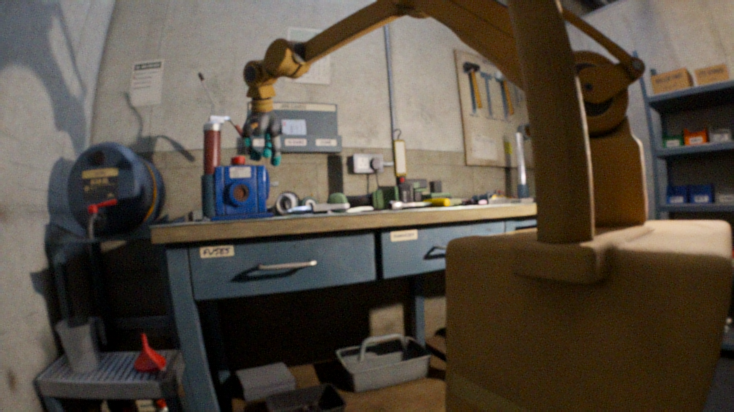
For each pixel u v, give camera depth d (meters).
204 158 0.952
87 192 0.693
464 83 1.761
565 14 0.308
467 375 0.370
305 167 1.404
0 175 0.417
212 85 1.218
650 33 1.467
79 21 0.699
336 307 1.466
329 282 0.747
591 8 2.830
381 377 1.130
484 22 0.411
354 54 1.494
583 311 0.236
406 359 1.278
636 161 0.303
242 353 1.279
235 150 1.274
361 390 1.107
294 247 0.713
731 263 0.134
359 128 1.510
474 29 0.420
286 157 1.368
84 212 0.690
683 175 1.457
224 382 1.154
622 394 0.192
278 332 1.351
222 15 1.212
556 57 0.216
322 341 1.436
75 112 0.824
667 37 1.355
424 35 1.670
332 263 0.751
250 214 0.716
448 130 1.728
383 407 1.000
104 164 0.717
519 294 0.301
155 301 1.124
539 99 0.229
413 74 1.636
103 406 0.810
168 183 1.154
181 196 1.179
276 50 0.634
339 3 1.454
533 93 0.234
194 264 0.619
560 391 0.250
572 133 0.217
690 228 0.288
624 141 0.302
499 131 1.874
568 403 0.240
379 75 1.552
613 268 0.211
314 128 1.414
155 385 0.599
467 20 0.424
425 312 1.669
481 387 0.347
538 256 0.239
